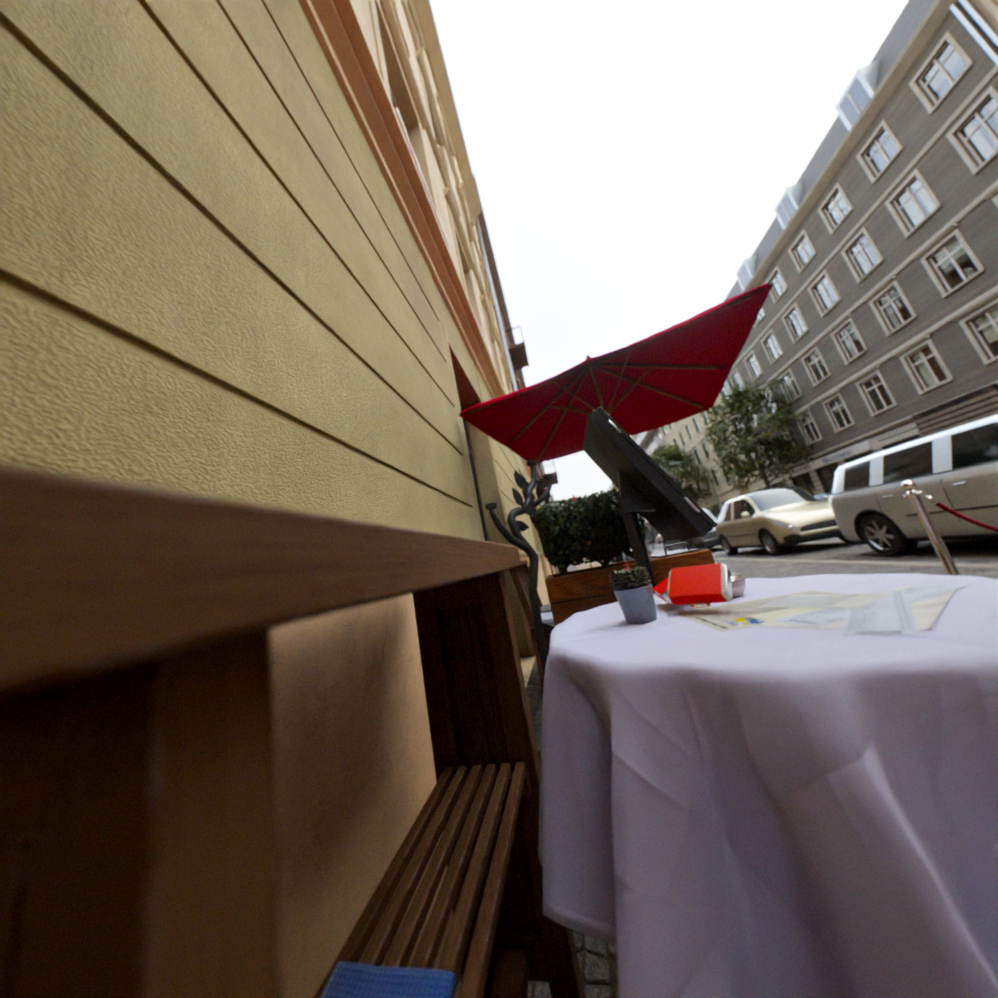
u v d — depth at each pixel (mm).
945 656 276
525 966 682
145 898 126
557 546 1384
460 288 3362
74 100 511
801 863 285
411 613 1094
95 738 146
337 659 730
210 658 165
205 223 695
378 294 1550
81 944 129
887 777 266
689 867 315
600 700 428
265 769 178
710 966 297
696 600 590
